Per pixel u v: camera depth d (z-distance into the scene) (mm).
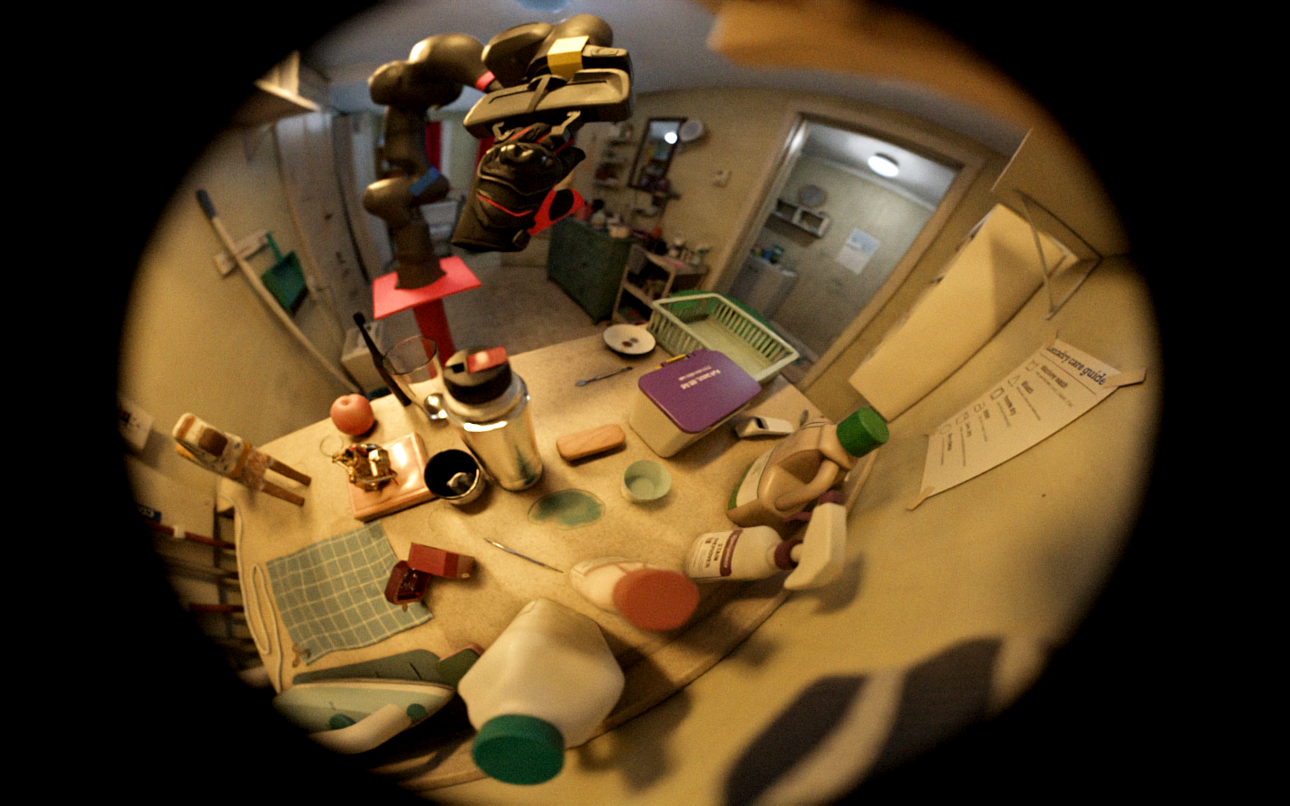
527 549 300
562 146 194
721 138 1005
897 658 56
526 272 2575
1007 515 76
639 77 796
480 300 2081
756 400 609
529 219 224
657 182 1343
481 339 1763
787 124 704
